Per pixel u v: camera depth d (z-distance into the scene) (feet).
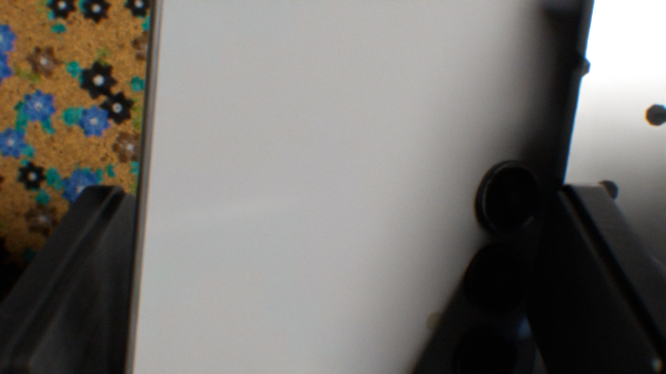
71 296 0.242
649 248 1.025
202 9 0.254
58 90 1.004
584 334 0.265
